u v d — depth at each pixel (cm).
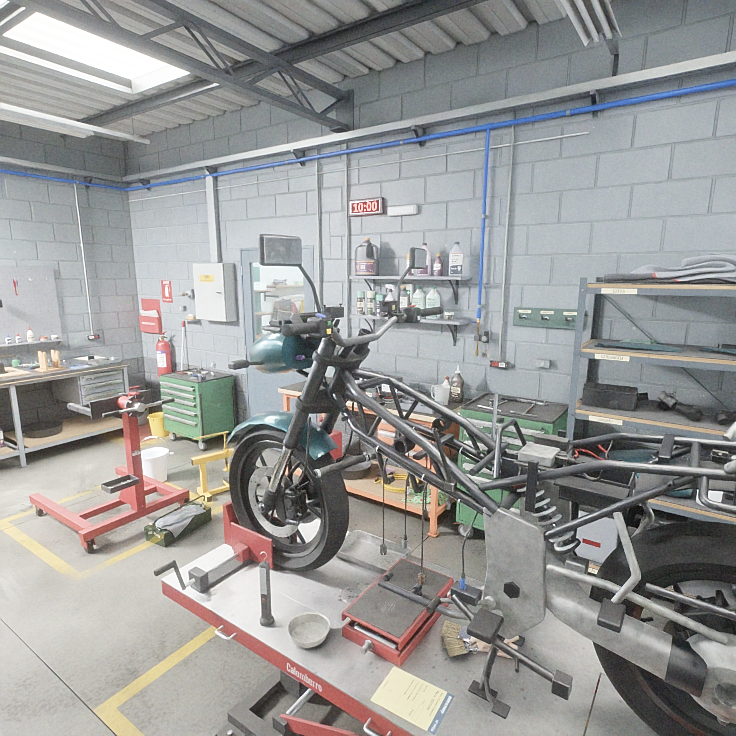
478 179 341.5
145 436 554.3
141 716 205.1
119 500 366.7
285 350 172.3
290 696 214.6
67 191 533.6
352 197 404.3
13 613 266.9
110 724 201.6
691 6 261.5
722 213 268.1
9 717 205.0
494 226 340.8
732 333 273.8
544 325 329.8
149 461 422.1
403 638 156.1
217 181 495.2
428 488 378.5
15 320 505.7
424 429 172.8
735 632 118.2
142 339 622.8
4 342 500.0
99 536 344.1
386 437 355.4
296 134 427.0
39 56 363.5
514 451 304.4
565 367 328.5
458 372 357.0
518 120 314.8
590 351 270.6
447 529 354.4
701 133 267.4
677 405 269.2
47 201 519.0
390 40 323.2
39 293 520.8
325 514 186.7
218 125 480.7
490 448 161.0
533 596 129.9
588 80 293.9
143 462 423.4
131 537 342.8
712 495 253.2
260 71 349.0
